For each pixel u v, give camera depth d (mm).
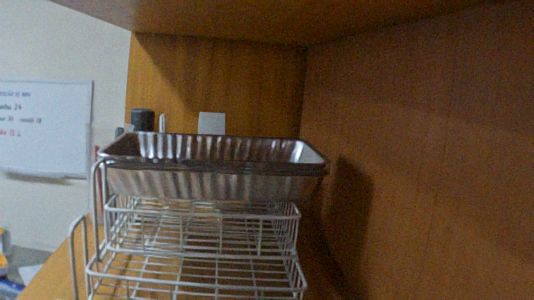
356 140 651
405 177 464
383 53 557
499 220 285
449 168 370
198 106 1090
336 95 788
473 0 304
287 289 460
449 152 372
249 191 545
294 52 1094
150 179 525
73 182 2072
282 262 678
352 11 462
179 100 1081
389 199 504
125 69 2008
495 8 299
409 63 472
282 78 1102
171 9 577
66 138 2018
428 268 388
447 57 383
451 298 337
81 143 2033
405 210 456
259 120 1114
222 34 947
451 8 354
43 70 1952
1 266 1613
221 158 711
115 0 502
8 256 1843
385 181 522
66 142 2022
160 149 698
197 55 1066
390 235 490
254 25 712
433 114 408
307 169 538
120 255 627
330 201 772
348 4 422
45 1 1887
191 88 1079
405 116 476
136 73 1056
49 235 2103
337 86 785
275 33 819
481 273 299
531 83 256
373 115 583
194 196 544
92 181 450
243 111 1105
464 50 351
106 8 579
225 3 496
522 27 264
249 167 528
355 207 629
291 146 727
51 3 1894
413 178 444
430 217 397
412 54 464
